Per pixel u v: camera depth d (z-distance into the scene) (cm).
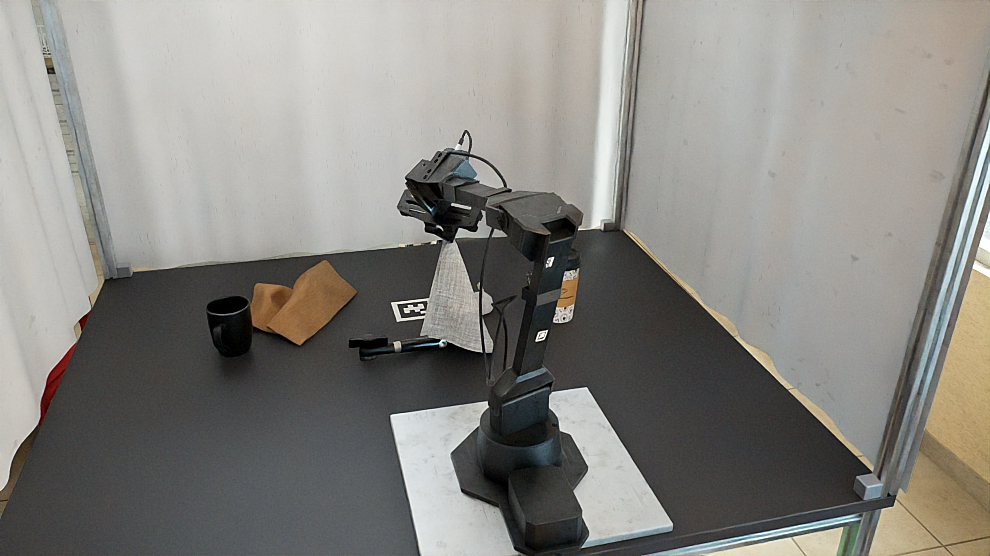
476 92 194.5
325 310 170.0
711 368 153.8
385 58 186.3
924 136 111.1
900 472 119.4
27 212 143.8
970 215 101.3
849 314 131.4
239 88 179.9
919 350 109.9
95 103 174.9
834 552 219.1
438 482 121.3
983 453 234.9
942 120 107.9
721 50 161.3
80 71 171.2
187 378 149.4
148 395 144.3
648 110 197.3
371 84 188.2
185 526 114.5
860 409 130.0
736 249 164.9
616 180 210.4
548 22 191.1
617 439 131.2
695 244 181.1
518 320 170.6
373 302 177.6
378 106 191.2
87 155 174.3
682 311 174.8
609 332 166.2
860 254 127.0
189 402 142.4
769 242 151.4
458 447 127.6
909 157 114.2
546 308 108.0
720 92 163.9
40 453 129.2
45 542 111.6
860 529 124.6
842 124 127.0
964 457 242.2
